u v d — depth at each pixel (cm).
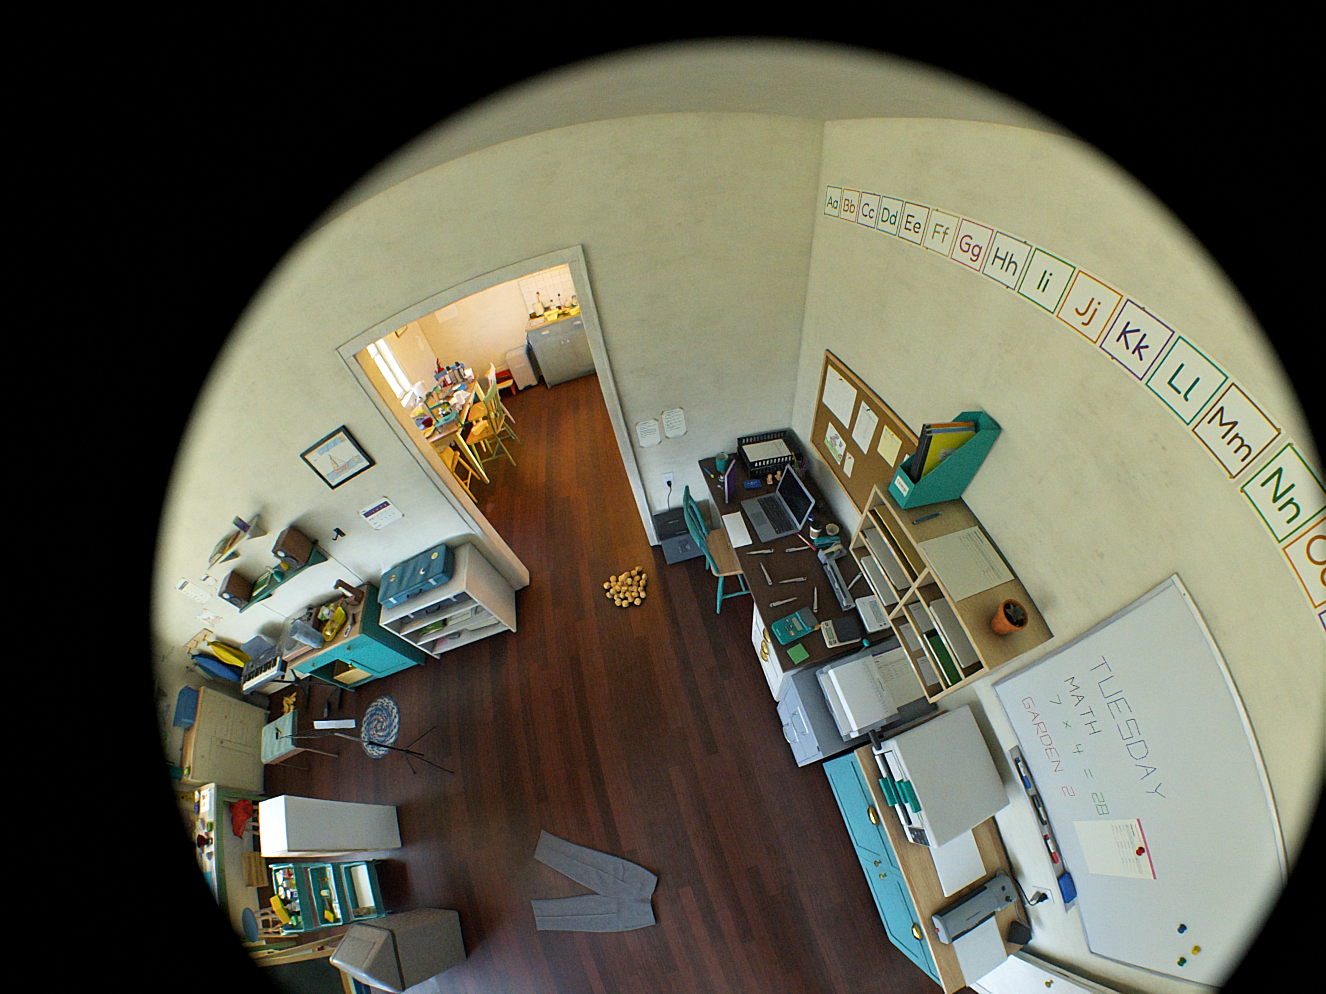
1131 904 61.6
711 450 223.1
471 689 231.6
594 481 317.9
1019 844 117.1
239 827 117.4
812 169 85.8
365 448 122.1
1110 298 38.7
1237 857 32.8
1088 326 46.9
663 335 145.9
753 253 119.3
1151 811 59.3
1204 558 42.1
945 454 94.6
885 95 31.7
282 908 77.8
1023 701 106.2
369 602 186.7
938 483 99.9
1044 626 90.9
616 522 295.8
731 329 153.2
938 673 108.8
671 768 215.8
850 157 70.9
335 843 125.1
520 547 285.5
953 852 125.5
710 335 153.3
